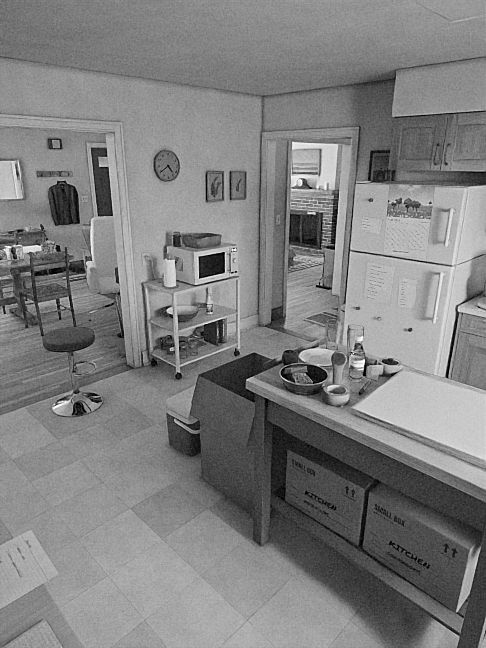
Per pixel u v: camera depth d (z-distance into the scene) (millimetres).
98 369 4161
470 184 2983
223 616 1903
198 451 2958
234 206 4592
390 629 1853
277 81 3690
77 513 2458
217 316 4181
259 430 2044
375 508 1860
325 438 1795
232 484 2523
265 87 3988
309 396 1842
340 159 8778
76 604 1953
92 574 2095
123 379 3972
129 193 3724
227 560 2171
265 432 2034
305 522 2113
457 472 1393
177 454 2956
